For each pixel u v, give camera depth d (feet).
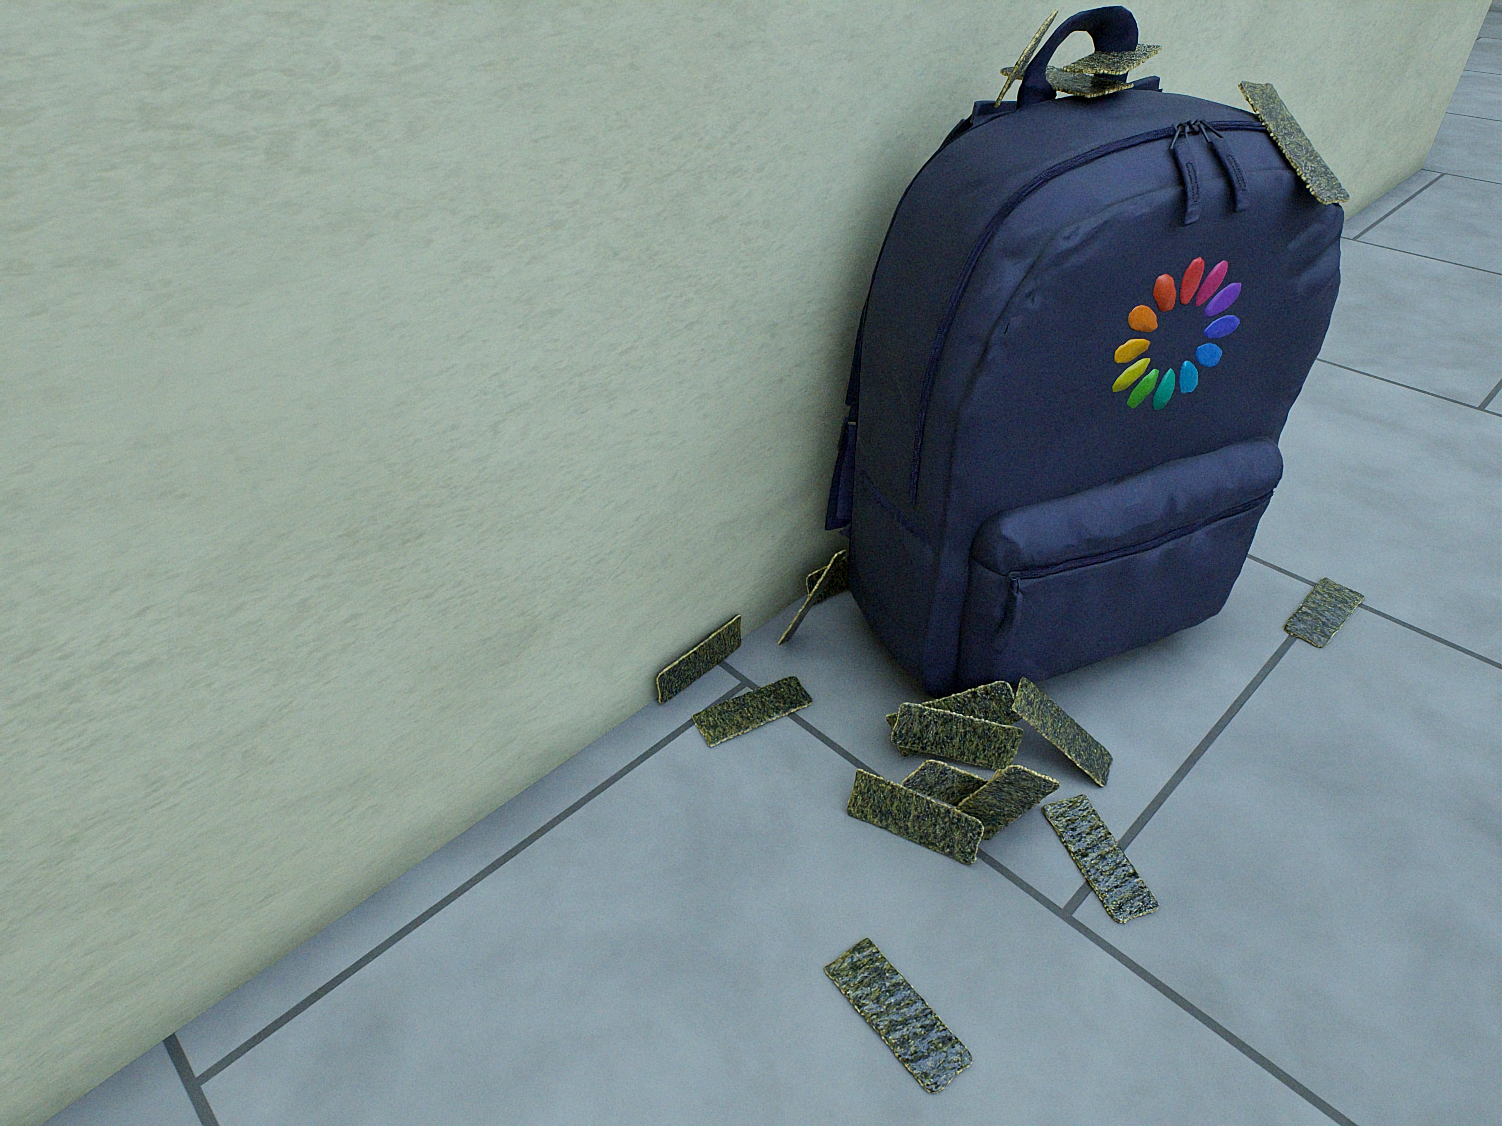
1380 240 4.886
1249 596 2.784
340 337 1.471
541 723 2.234
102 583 1.385
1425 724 2.394
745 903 2.052
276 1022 1.874
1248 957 1.932
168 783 1.609
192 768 1.628
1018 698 2.244
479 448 1.752
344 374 1.503
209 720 1.610
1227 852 2.122
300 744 1.767
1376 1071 1.757
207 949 1.830
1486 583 2.805
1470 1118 1.692
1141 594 2.302
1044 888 2.063
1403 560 2.895
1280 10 3.344
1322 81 3.940
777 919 2.021
